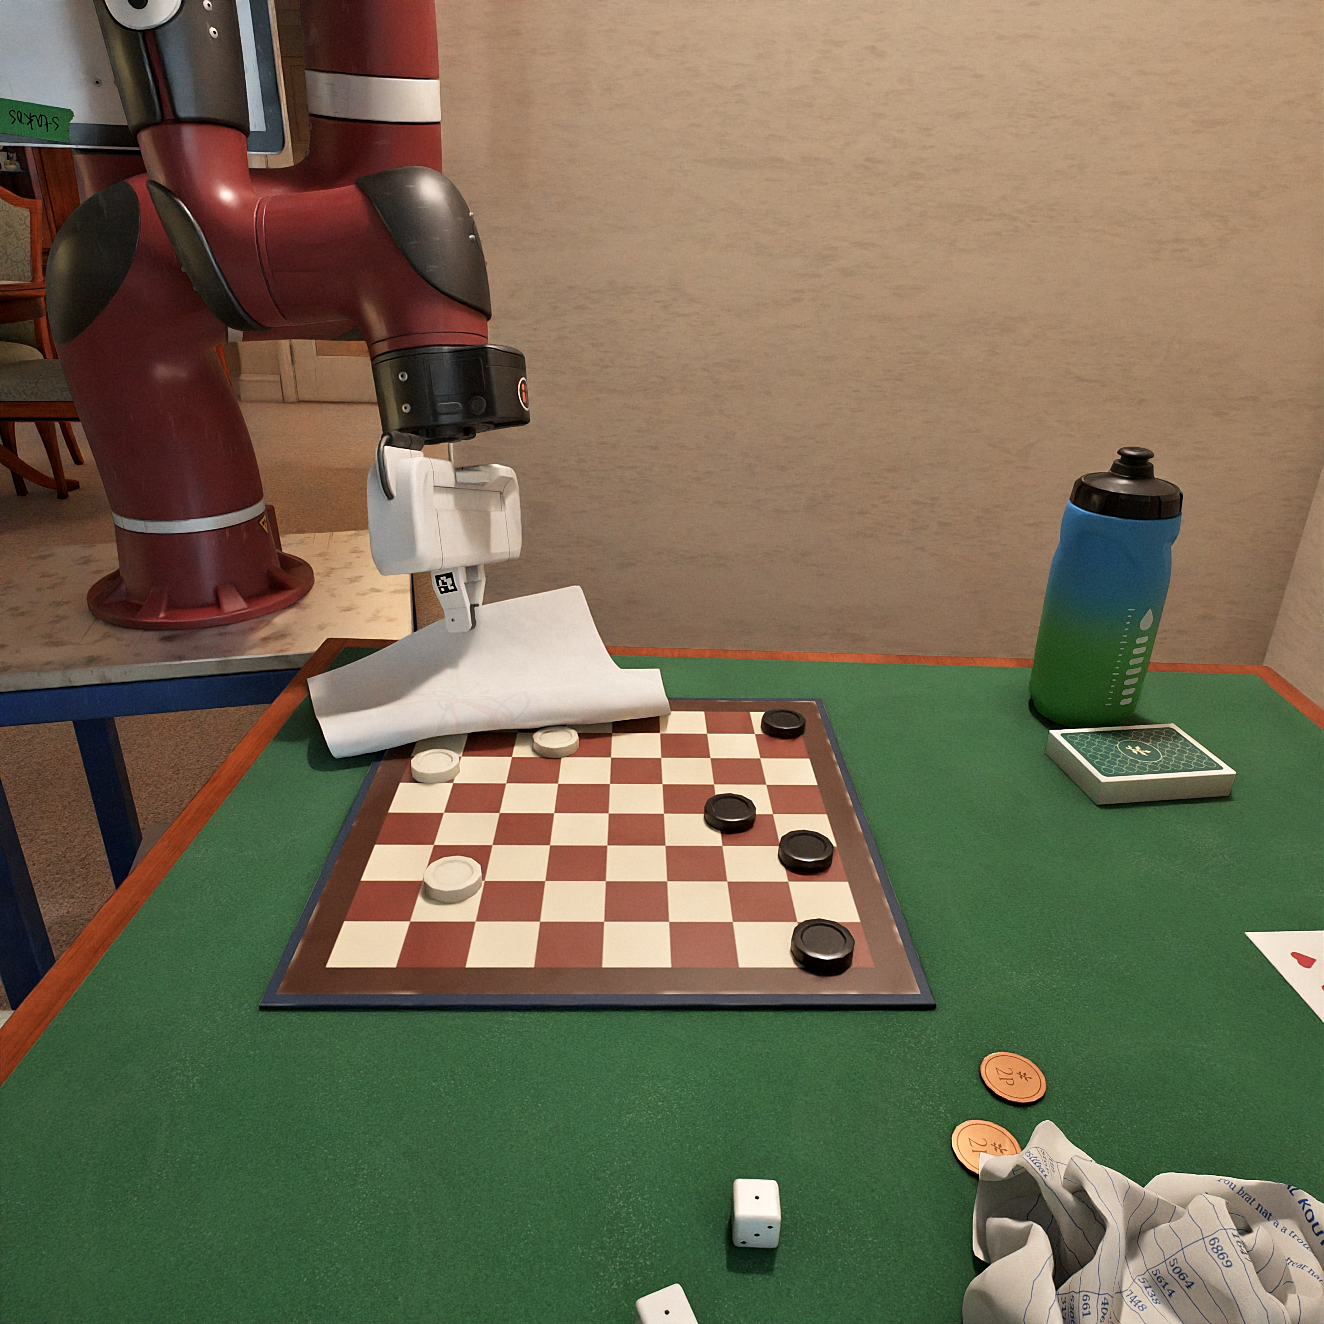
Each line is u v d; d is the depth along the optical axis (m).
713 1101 0.395
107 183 0.812
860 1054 0.418
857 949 0.473
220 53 0.646
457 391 0.674
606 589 1.093
